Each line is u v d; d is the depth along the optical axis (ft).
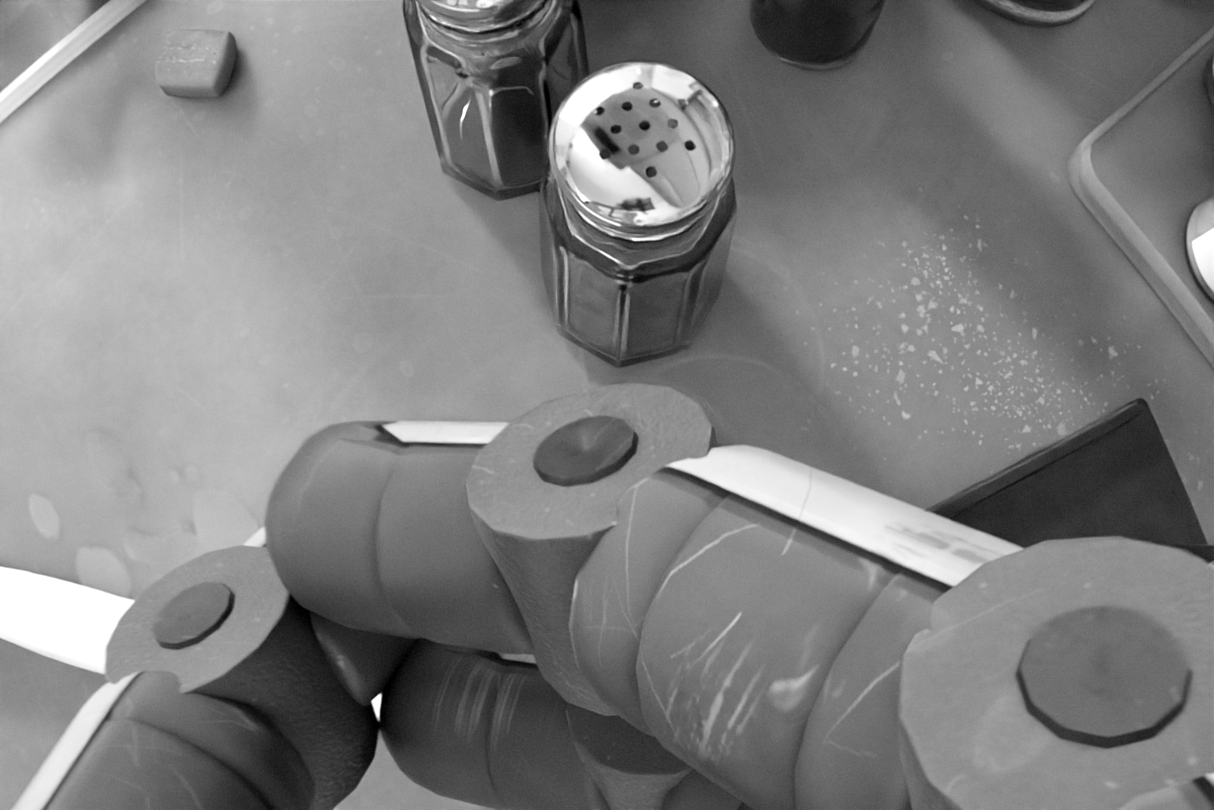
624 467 0.189
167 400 0.885
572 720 0.235
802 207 0.927
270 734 0.222
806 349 0.899
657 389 0.211
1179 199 0.937
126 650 0.235
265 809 0.212
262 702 0.228
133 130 0.941
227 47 0.924
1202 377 0.898
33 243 0.916
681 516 0.169
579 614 0.176
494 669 0.259
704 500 0.171
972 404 0.889
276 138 0.938
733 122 0.944
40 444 0.876
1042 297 0.912
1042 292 0.913
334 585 0.217
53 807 0.187
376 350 0.896
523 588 0.190
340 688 0.254
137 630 0.241
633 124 0.592
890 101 0.951
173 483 0.870
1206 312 0.912
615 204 0.595
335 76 0.952
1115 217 0.931
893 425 0.886
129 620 0.246
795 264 0.915
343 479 0.218
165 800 0.194
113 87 0.952
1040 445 0.884
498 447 0.207
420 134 0.939
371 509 0.212
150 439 0.878
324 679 0.246
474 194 0.926
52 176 0.931
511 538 0.182
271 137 0.938
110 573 0.851
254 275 0.910
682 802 0.212
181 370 0.891
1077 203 0.933
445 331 0.900
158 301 0.904
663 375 0.893
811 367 0.896
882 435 0.884
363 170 0.931
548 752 0.239
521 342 0.898
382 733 0.272
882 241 0.921
